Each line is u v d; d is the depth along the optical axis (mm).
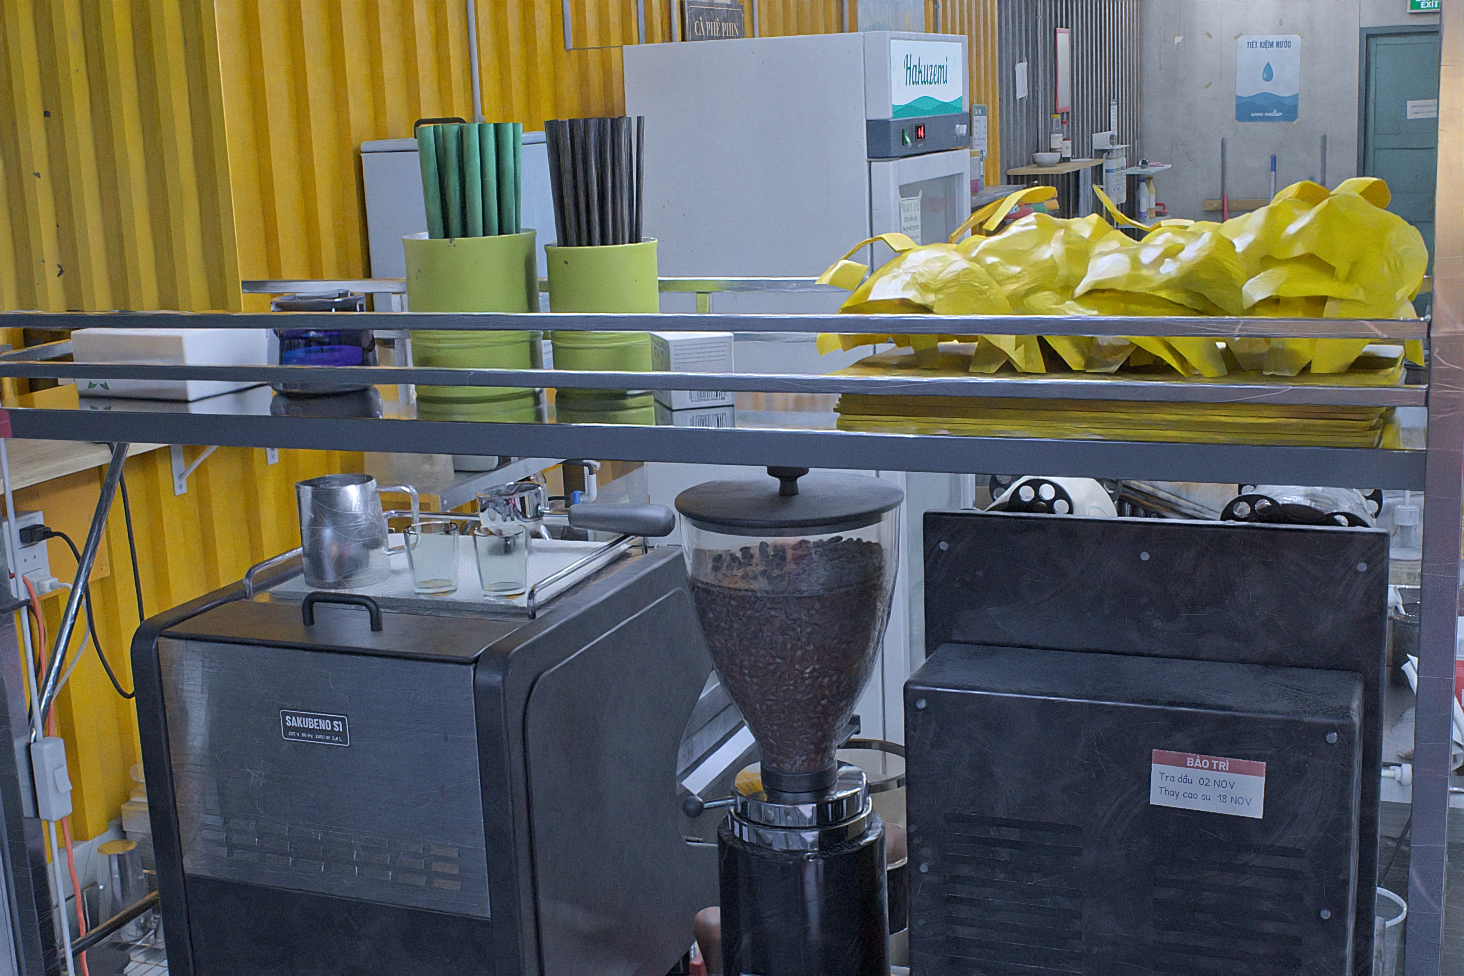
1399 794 2477
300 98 3240
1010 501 1391
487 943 1556
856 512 1403
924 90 4039
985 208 1307
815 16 5681
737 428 1262
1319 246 1159
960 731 1305
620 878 1705
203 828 1648
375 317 1330
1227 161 10909
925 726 1314
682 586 1823
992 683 1301
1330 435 1132
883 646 4033
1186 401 1126
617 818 1694
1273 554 1299
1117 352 1193
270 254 3182
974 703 1296
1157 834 1265
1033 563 1367
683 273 4020
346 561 1710
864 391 1202
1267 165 10828
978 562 1383
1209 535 1314
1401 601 2934
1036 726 1283
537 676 1545
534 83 4026
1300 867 1233
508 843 1521
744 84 3877
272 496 3190
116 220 1404
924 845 1334
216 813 1639
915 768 1324
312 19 3239
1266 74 10719
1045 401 1195
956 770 1312
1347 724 1202
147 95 1370
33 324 1451
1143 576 1338
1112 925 1293
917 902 1346
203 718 1621
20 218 1440
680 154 3964
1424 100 10462
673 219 4002
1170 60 10909
